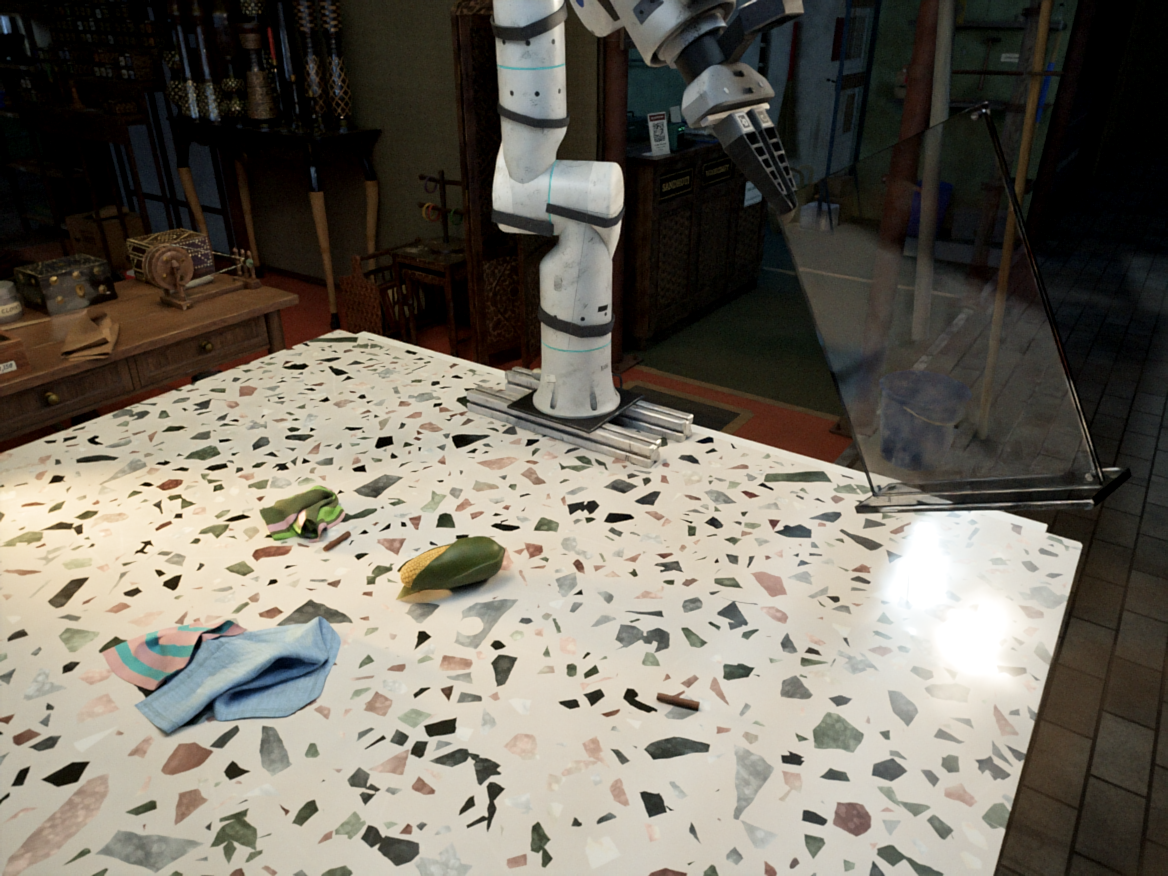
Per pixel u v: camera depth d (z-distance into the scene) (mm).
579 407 1493
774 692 970
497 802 836
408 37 3716
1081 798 1731
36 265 2109
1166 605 2285
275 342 2256
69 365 1802
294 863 776
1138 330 4190
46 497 1340
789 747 899
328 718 932
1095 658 2099
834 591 1136
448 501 1335
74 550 1213
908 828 812
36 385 1759
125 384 1960
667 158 3555
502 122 1329
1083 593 2329
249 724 924
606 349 1487
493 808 830
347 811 826
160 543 1229
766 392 3511
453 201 3925
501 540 1240
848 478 1405
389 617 1084
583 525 1276
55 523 1274
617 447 1460
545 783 856
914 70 2620
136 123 4387
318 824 813
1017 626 1075
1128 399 3464
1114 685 2017
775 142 826
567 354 1460
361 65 3934
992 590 1140
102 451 1476
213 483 1381
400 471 1419
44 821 815
